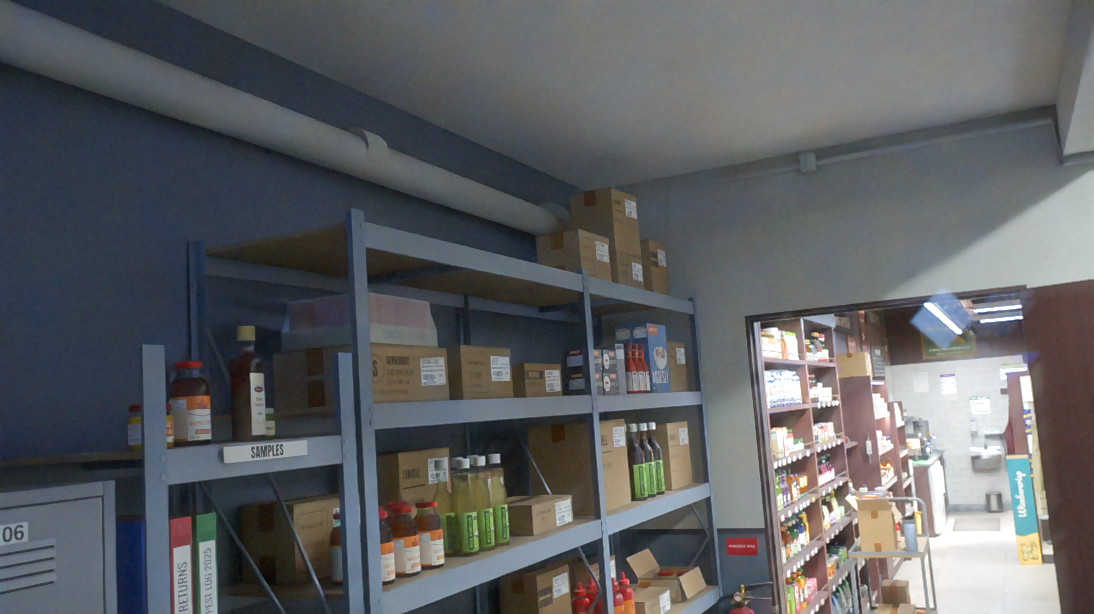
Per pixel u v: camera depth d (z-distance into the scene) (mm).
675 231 4035
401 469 2341
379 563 1845
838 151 3745
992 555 9905
